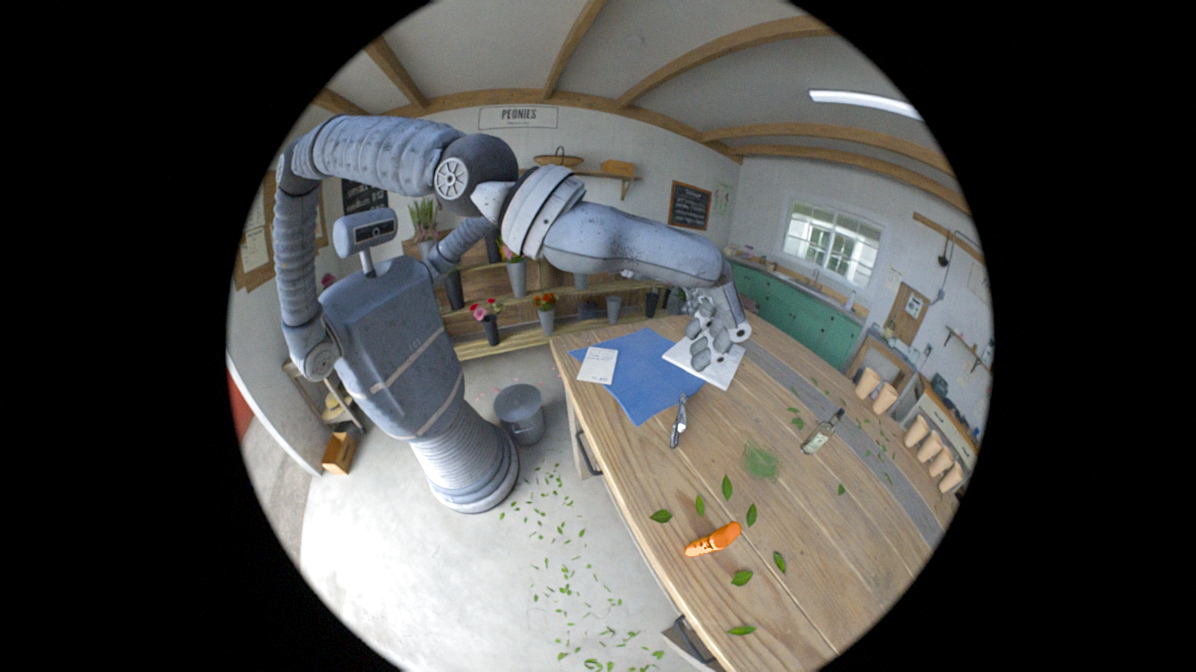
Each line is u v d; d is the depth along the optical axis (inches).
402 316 18.97
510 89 40.62
